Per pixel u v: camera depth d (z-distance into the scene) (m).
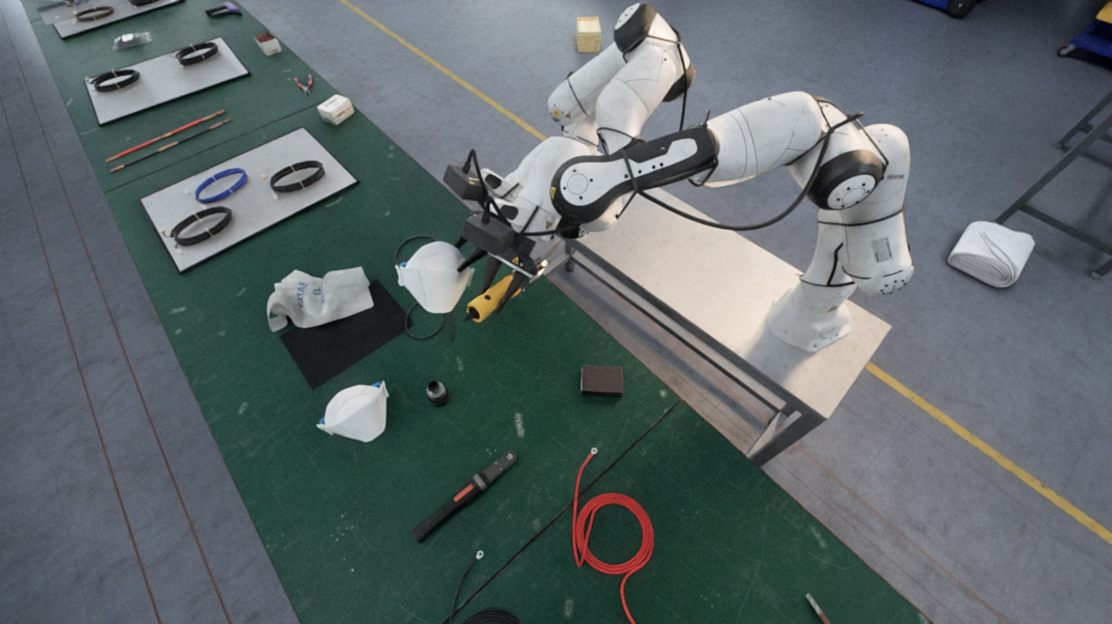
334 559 0.888
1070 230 2.249
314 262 1.319
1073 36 3.702
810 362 1.172
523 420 1.045
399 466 0.989
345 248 1.348
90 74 1.941
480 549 0.896
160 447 1.830
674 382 1.972
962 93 3.218
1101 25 3.513
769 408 1.900
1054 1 4.078
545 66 3.456
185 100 1.810
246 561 1.598
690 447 1.006
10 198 2.694
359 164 1.567
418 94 3.258
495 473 0.953
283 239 1.372
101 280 2.325
